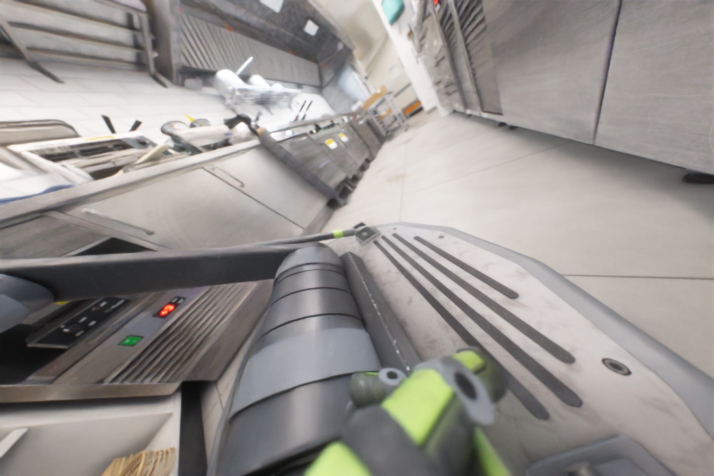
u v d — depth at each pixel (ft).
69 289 0.702
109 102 3.105
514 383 0.328
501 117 1.944
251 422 0.269
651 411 0.243
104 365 1.279
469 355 0.196
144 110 3.460
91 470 1.076
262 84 5.449
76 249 1.380
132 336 1.416
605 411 0.261
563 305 0.373
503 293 0.450
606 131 0.871
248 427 0.265
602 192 1.090
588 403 0.273
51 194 1.354
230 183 2.530
